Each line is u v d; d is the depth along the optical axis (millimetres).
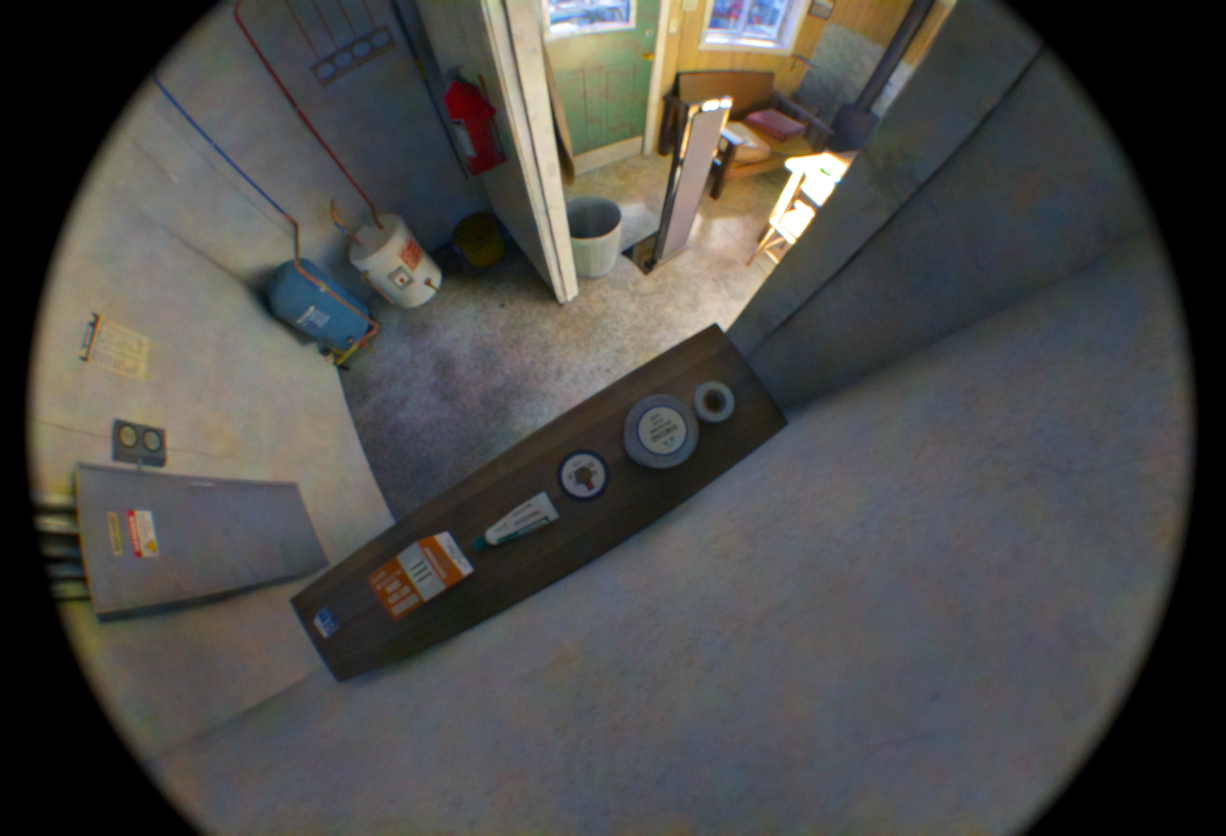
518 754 81
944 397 129
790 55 1308
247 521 624
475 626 344
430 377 1827
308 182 904
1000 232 96
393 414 1789
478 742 95
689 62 1320
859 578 81
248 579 521
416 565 294
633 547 322
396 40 526
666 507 380
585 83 1291
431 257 1815
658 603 165
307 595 346
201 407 621
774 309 403
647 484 384
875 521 101
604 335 1873
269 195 775
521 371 1835
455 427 1781
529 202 1091
